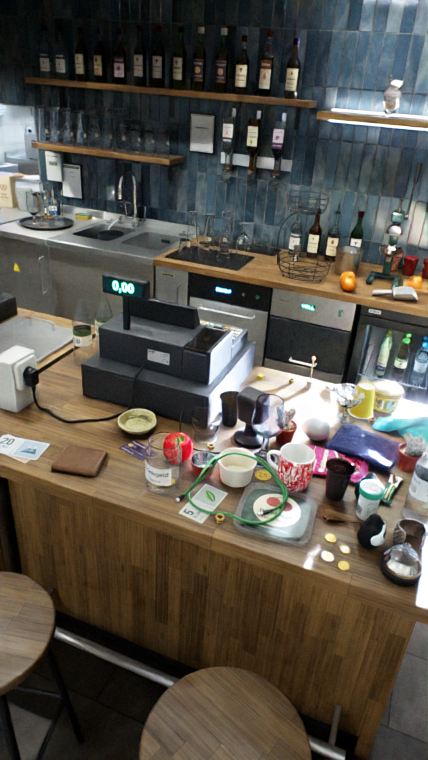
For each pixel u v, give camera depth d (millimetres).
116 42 3186
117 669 1841
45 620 1236
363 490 1199
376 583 1076
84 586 1788
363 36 2733
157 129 3319
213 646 1674
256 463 1304
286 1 2792
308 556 1126
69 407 1562
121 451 1396
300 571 1105
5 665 1136
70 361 1810
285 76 2938
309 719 1704
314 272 2961
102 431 1468
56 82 3194
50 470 1310
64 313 3382
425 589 1072
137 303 1633
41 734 1644
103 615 1820
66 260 3205
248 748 1028
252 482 1324
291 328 2879
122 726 1681
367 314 2693
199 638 1682
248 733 1051
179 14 2999
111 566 1689
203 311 3034
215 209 3401
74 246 3124
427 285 2836
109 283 1512
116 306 3215
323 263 3129
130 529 1581
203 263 2946
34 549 1802
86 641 1689
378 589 1063
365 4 2674
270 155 3144
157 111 3271
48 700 1734
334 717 1547
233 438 1478
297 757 1020
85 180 3645
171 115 3243
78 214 3644
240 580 1503
